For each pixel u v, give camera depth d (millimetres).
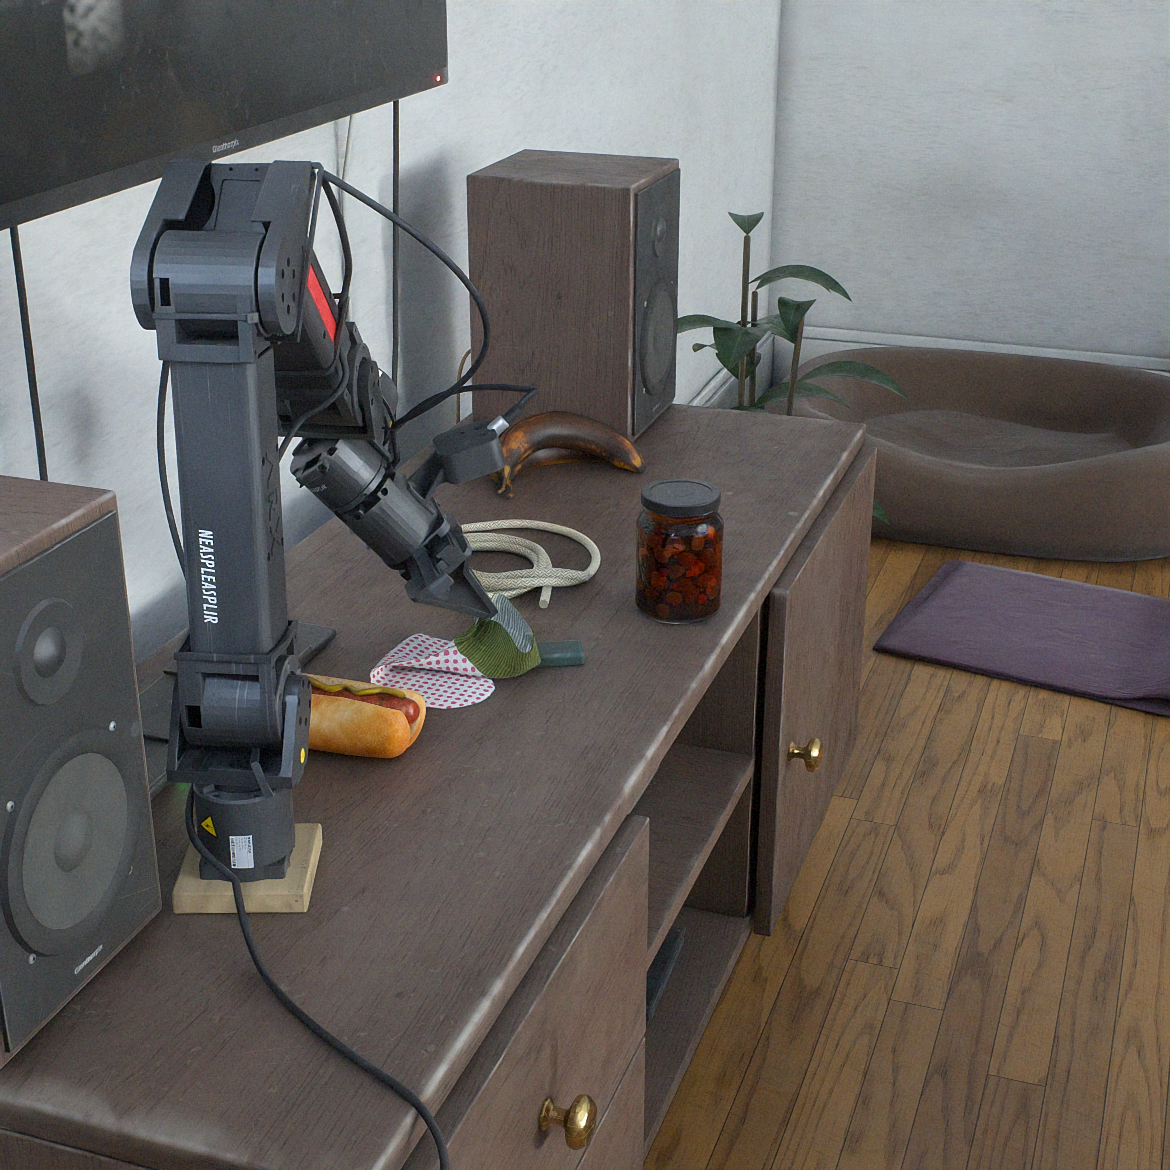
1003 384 3432
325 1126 935
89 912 1019
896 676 2587
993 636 2676
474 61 2113
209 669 1086
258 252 1007
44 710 955
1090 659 2602
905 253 3591
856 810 2240
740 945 1766
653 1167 1649
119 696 1024
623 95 2652
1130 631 2694
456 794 1251
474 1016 1021
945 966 1937
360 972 1059
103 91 1258
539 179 1846
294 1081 968
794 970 1930
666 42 2818
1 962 949
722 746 1725
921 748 2388
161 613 1613
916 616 2737
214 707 1095
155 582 1596
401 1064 981
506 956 1074
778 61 3532
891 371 3466
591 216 1839
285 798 1117
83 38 1228
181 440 1042
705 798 1642
